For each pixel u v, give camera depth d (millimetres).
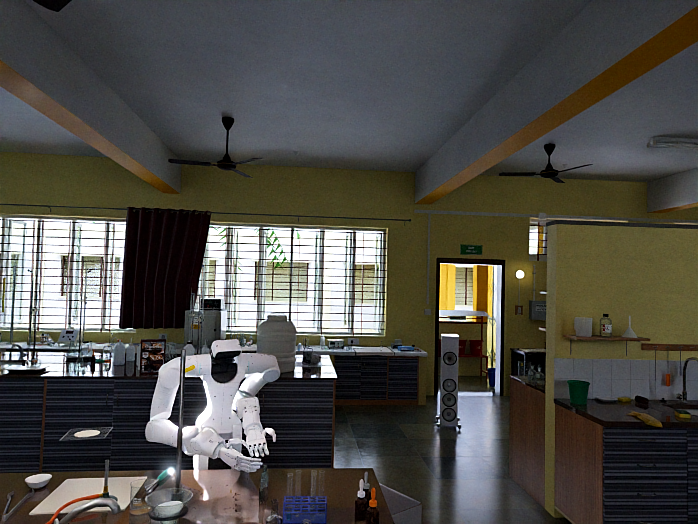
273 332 4540
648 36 2706
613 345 3971
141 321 7662
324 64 4259
